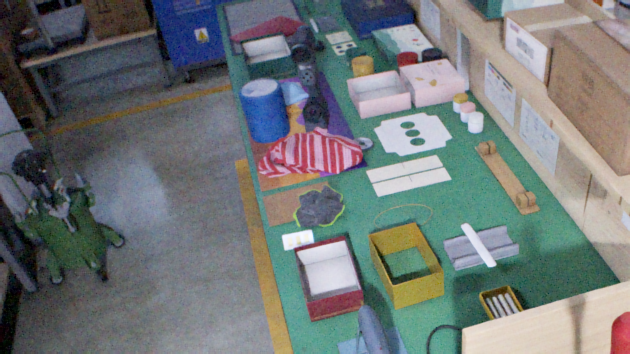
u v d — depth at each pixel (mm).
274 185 1525
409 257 1349
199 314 2348
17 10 3226
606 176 801
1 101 2489
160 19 3210
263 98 1542
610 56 780
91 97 3559
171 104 3433
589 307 871
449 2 1197
